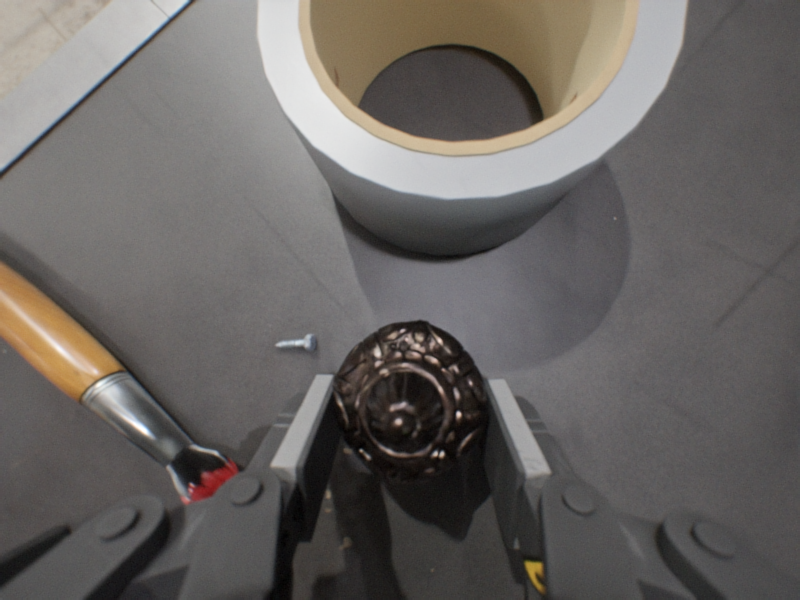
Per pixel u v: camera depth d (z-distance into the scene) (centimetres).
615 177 12.0
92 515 11.7
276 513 5.4
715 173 11.8
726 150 11.8
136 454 11.9
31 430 12.2
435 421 6.6
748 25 12.4
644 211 11.8
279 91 7.7
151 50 14.0
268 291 12.3
